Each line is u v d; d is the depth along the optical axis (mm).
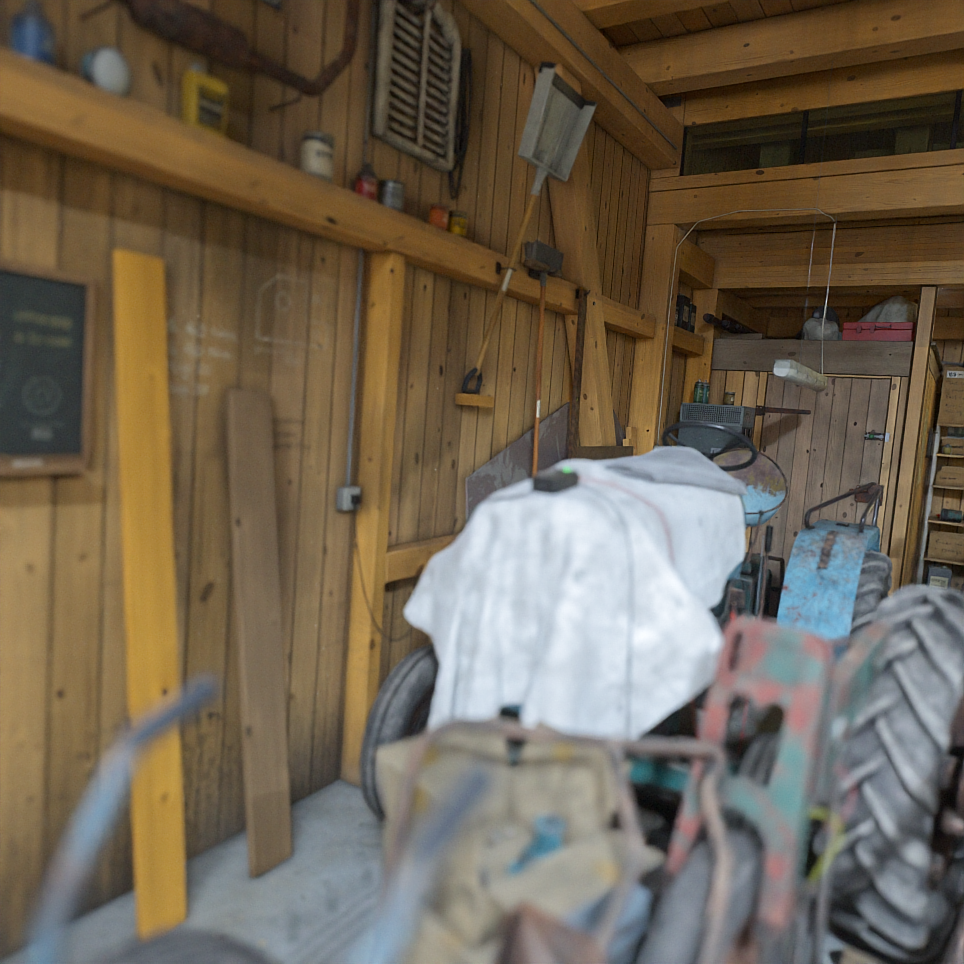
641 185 5086
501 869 1663
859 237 5557
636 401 5294
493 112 3528
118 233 2073
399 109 2980
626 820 1422
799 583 3344
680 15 4148
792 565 3398
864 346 5599
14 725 1982
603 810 1688
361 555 3005
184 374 2294
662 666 2028
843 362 5677
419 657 2722
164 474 2168
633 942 1599
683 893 1493
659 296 5181
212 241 2328
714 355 6175
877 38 3827
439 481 3484
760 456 3972
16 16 1735
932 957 2305
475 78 3379
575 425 4175
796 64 4099
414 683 2637
